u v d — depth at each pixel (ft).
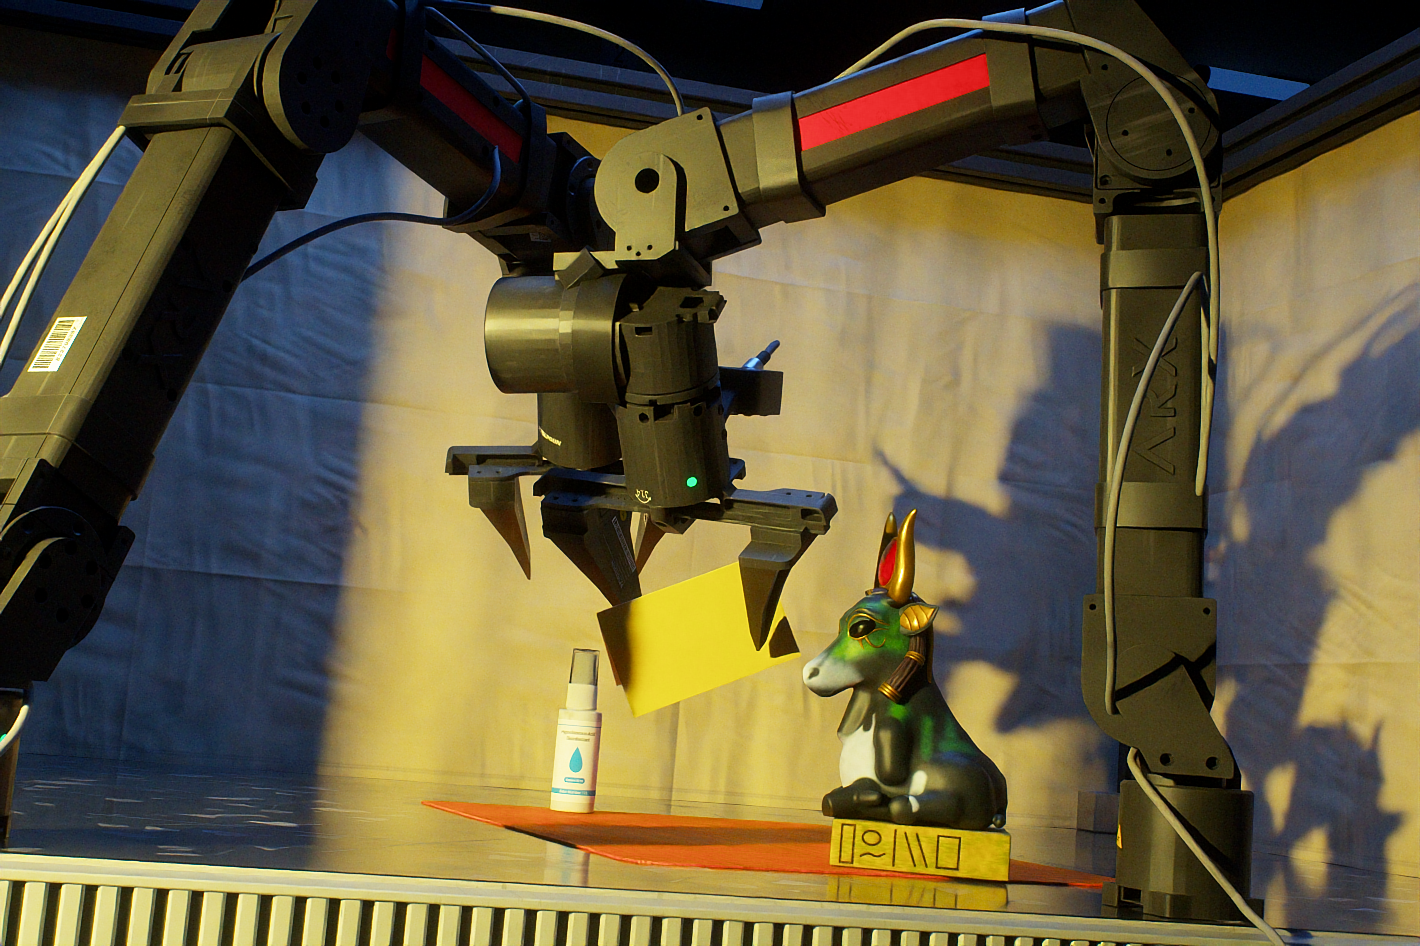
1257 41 13.687
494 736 5.113
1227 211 5.610
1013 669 5.512
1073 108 3.022
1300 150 5.114
